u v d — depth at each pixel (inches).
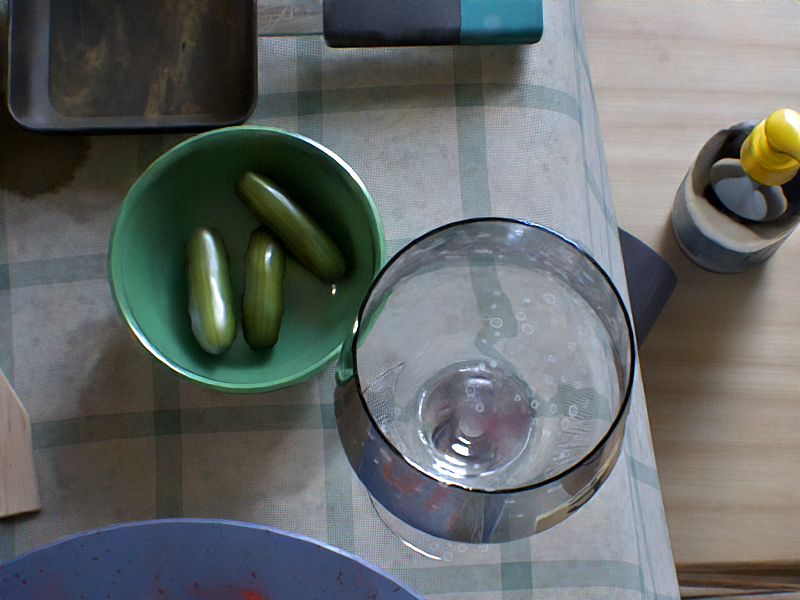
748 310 35.65
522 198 23.67
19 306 23.41
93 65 24.16
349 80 24.25
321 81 24.24
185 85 24.11
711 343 35.48
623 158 36.43
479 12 23.62
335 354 21.49
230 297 22.39
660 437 35.00
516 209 23.64
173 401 23.12
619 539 22.75
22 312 23.39
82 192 23.81
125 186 23.83
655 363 35.37
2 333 23.31
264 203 22.37
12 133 24.00
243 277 23.04
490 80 24.13
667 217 36.12
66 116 23.98
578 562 22.51
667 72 36.90
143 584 21.90
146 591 21.92
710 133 36.57
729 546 34.48
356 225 22.50
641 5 37.27
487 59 24.21
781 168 30.59
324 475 22.90
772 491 34.75
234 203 23.16
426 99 24.15
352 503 22.81
